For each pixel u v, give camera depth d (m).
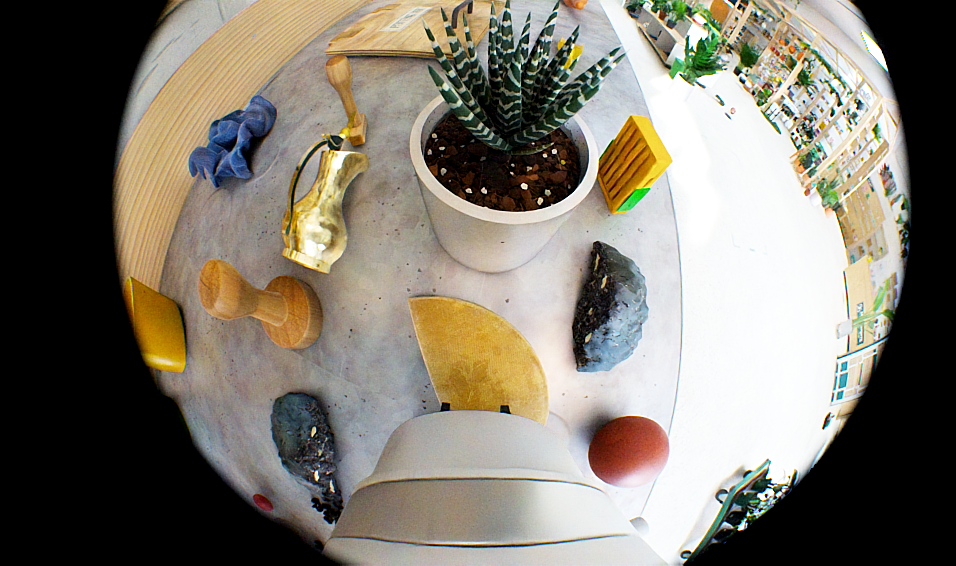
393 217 0.199
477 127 0.083
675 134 1.859
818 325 1.092
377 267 0.177
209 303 0.050
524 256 0.158
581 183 0.122
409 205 0.207
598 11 0.612
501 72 0.093
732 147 2.071
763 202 1.753
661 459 0.080
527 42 0.100
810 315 1.156
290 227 0.120
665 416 0.140
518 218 0.107
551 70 0.107
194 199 0.145
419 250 0.190
